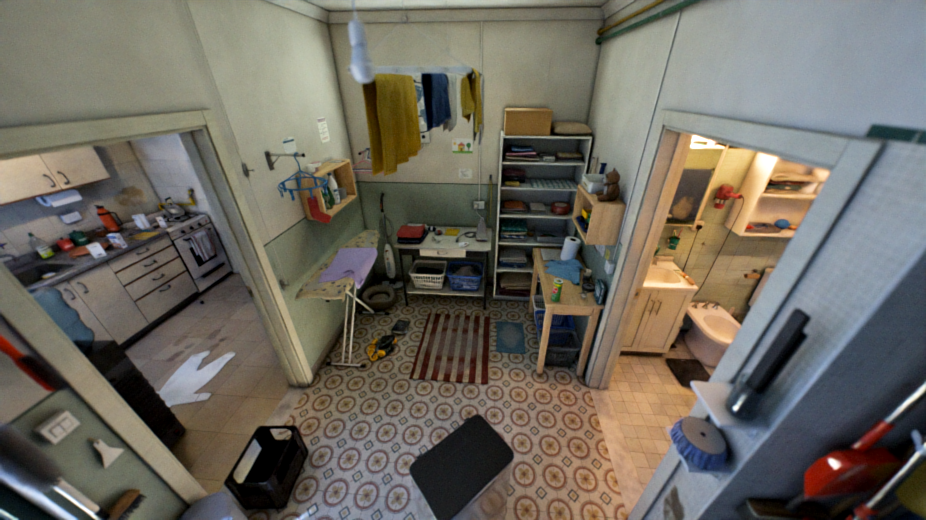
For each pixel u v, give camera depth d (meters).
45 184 2.536
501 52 2.693
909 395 0.779
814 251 0.813
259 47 1.928
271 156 2.073
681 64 1.454
